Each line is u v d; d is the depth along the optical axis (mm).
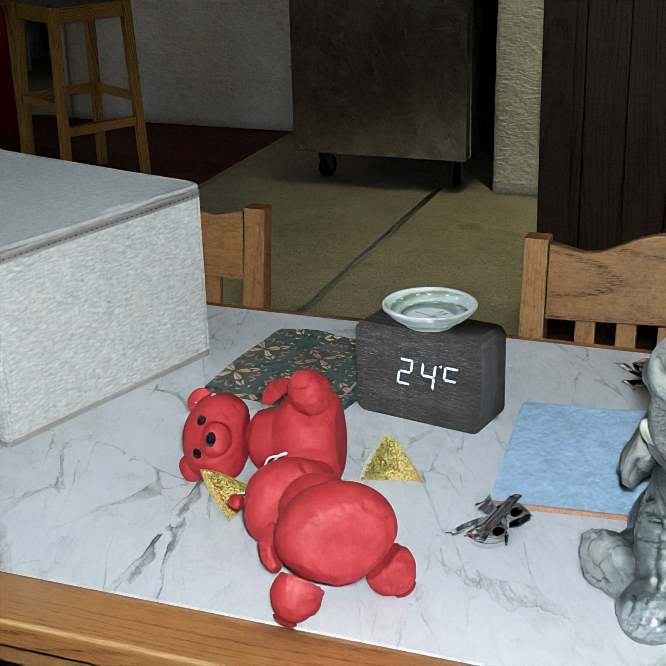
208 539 1145
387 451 1253
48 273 1314
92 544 1142
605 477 1215
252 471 1262
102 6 4948
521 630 1006
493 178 4937
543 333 1629
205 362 1519
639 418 1330
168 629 1024
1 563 1116
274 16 5844
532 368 1479
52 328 1333
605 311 1590
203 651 995
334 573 1002
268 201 4909
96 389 1402
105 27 6163
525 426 1320
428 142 4868
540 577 1075
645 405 1379
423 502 1197
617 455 1256
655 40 3087
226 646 1001
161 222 1430
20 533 1163
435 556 1109
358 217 4682
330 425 1185
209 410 1208
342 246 4371
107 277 1381
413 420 1358
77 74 6303
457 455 1283
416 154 4902
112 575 1094
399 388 1354
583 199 3281
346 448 1227
